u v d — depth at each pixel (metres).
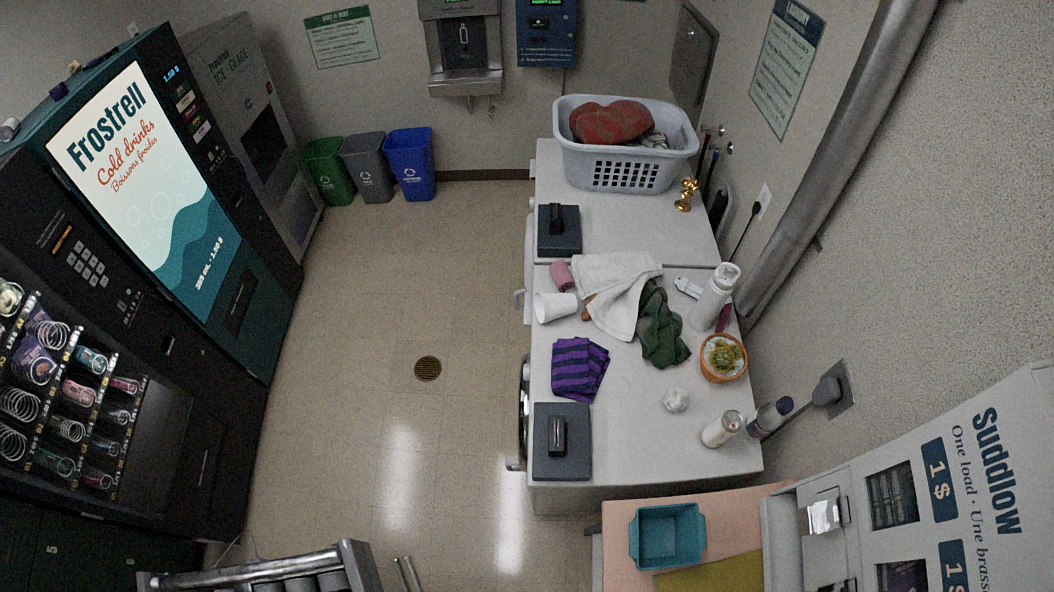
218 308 1.604
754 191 1.260
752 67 1.143
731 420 0.914
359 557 1.049
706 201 1.717
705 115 1.633
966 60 0.352
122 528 1.027
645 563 0.830
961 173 0.421
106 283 0.929
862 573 0.416
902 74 0.484
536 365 1.177
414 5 1.832
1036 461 0.186
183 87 1.172
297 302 2.410
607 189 1.533
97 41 1.050
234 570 0.937
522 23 1.779
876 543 0.402
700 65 1.545
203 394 1.464
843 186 0.739
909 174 0.553
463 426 2.003
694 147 1.330
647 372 1.158
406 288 2.452
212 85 1.389
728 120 1.405
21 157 0.535
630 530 0.826
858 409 0.720
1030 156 0.279
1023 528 0.180
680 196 1.546
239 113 1.641
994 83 0.311
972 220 0.410
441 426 2.002
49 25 0.753
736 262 1.436
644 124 1.336
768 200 1.159
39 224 0.635
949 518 0.284
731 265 0.984
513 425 2.006
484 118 2.514
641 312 1.215
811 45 0.790
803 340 0.982
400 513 1.756
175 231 1.281
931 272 0.517
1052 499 0.157
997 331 0.364
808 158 0.916
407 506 1.776
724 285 1.035
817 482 0.599
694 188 1.435
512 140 2.662
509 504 1.792
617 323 1.243
